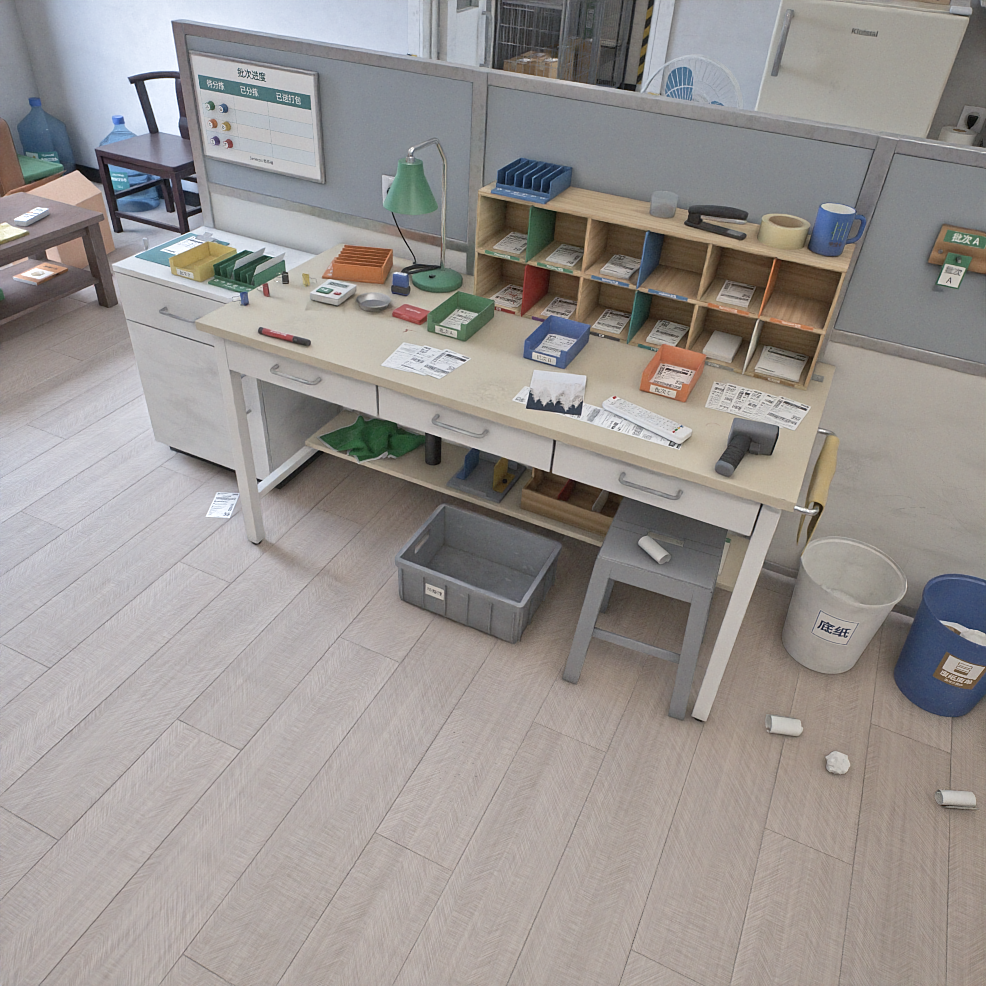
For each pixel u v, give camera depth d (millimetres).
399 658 2195
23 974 1532
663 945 1645
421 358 1954
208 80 2394
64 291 3521
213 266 2352
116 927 1608
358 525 2622
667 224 1913
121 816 1792
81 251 4017
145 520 2578
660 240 2035
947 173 1739
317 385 2013
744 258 2005
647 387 1885
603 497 2397
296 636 2234
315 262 2378
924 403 2025
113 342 3476
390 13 3716
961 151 1706
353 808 1840
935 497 2145
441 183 2264
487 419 1838
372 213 2414
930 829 1887
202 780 1873
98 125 4827
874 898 1749
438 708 2073
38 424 2960
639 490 1763
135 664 2125
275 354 2017
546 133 2062
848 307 1976
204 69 2379
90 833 1757
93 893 1657
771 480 1642
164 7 4204
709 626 2360
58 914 1621
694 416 1821
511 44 6622
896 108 2560
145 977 1541
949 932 1701
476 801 1873
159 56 4380
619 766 1970
